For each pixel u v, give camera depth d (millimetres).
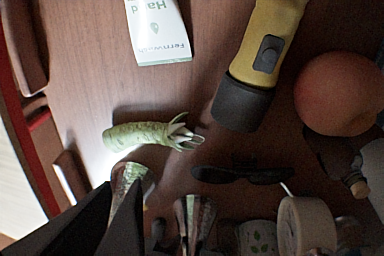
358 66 136
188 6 179
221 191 312
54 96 240
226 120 182
